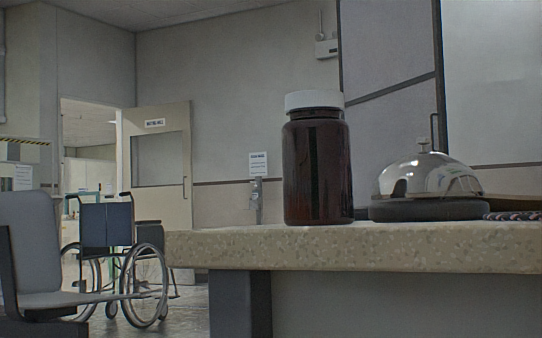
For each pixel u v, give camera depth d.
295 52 7.128
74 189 15.263
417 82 3.054
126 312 4.301
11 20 7.067
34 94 6.841
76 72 7.284
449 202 0.448
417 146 3.064
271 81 7.247
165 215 7.462
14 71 7.002
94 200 15.800
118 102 7.846
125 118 7.848
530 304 0.376
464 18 6.297
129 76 8.053
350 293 0.427
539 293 0.374
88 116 13.717
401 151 3.188
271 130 7.212
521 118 6.003
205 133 7.621
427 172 0.456
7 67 7.056
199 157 7.641
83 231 4.707
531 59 5.993
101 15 7.492
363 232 0.372
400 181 0.461
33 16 6.913
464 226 0.347
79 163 15.457
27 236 2.416
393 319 0.413
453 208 0.446
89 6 7.165
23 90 6.921
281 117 7.162
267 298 0.442
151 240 4.757
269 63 7.273
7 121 7.008
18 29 7.009
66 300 2.615
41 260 2.403
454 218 0.447
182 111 7.423
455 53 6.316
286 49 7.182
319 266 0.384
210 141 7.582
